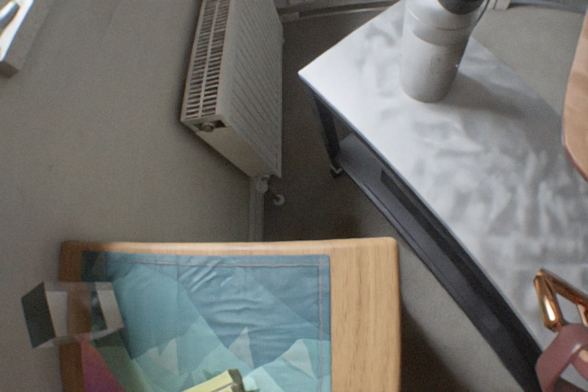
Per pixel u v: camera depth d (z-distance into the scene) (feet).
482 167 1.351
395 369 0.686
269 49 3.090
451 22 0.919
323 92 1.642
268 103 2.988
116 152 1.436
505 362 2.096
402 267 3.155
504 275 1.210
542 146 1.290
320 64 1.692
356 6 4.870
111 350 0.871
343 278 0.772
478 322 2.257
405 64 1.329
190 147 2.191
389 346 0.703
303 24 4.242
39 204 0.966
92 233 1.246
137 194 1.592
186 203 2.100
